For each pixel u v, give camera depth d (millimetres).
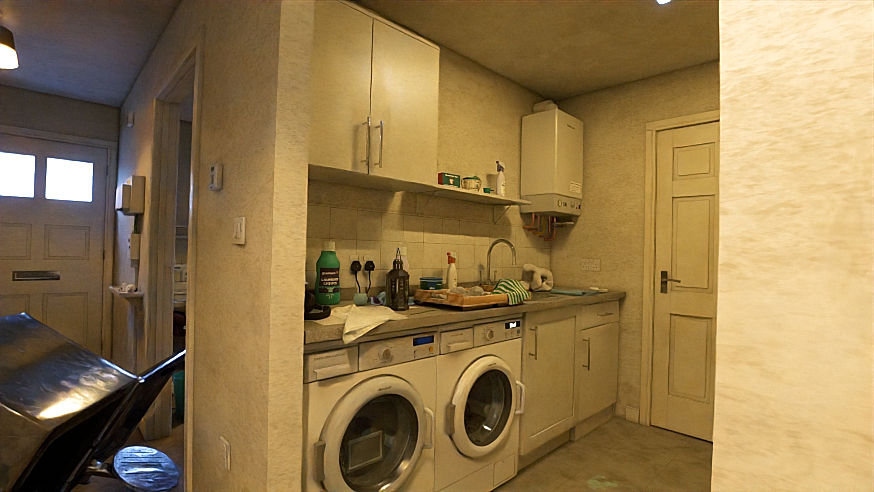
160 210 2408
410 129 1926
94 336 3604
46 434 1141
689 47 2417
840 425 326
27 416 1136
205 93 1671
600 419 2786
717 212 2541
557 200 2893
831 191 335
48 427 1149
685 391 2646
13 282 3232
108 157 3650
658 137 2799
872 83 317
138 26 2313
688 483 2066
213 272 1523
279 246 1157
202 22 1749
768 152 366
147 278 2385
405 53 1899
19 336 1418
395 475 1511
